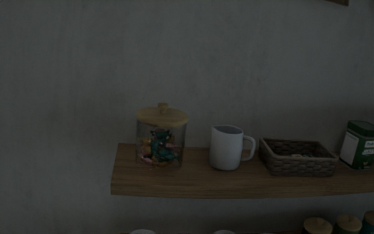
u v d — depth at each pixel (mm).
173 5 677
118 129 751
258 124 799
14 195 767
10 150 725
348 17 739
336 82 794
